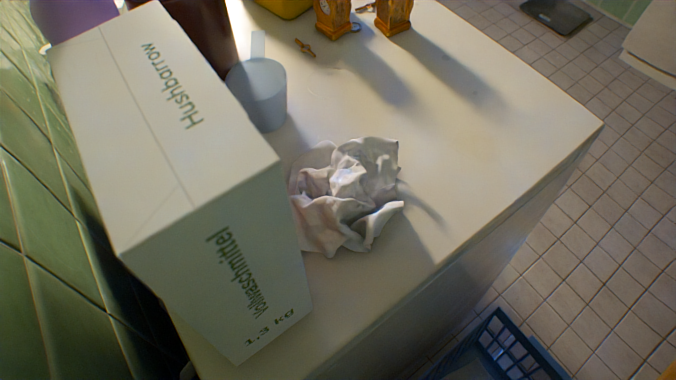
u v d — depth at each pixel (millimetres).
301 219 403
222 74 536
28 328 274
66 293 363
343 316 374
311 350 358
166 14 266
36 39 924
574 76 1786
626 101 1698
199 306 240
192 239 194
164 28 257
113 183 190
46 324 298
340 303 380
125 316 505
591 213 1392
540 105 517
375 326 392
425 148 482
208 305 246
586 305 1211
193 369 432
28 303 290
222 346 301
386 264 401
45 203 433
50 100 729
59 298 343
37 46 888
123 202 184
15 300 278
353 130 500
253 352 352
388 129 500
